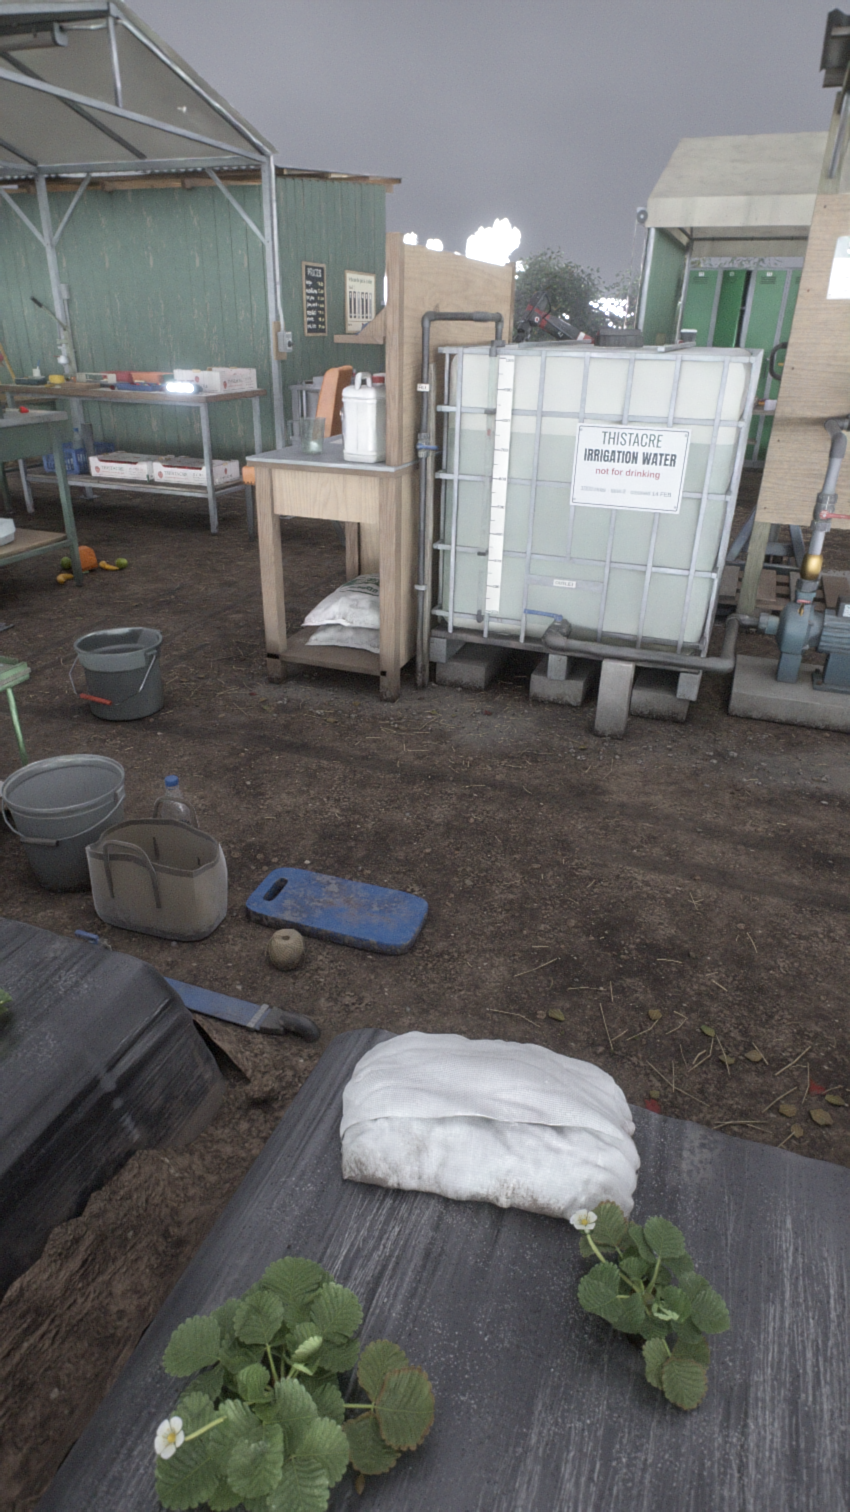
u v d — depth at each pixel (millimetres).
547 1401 874
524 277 15935
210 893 1946
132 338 7333
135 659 2936
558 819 2481
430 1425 826
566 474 2875
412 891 2156
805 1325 944
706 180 6105
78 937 1972
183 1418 829
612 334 3159
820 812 2546
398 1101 1094
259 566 4957
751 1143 1160
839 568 5161
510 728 3036
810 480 3643
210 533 5698
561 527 2955
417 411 2937
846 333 3383
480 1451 834
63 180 6930
